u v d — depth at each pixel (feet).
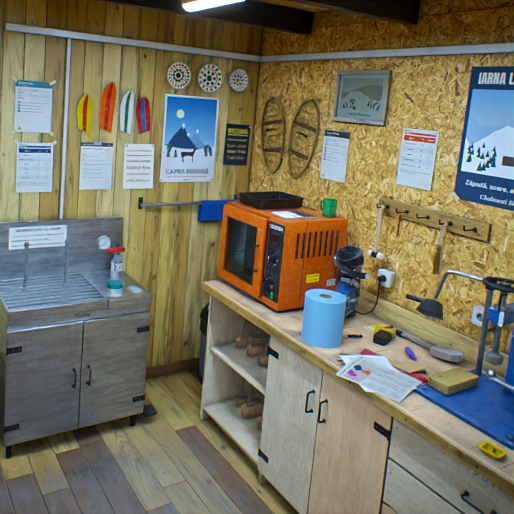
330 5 8.026
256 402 10.882
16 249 10.476
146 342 10.407
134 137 11.494
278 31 12.207
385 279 9.389
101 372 10.016
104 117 11.057
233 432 10.232
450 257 8.493
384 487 7.003
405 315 9.063
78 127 10.819
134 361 10.336
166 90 11.700
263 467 9.159
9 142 10.222
